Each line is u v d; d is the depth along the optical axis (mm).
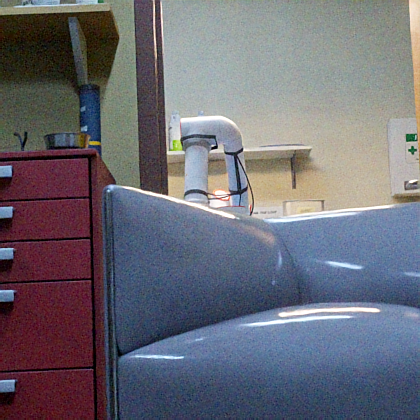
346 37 6148
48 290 2315
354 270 2173
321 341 1684
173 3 6199
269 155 5961
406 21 6152
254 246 2106
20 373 2293
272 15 6176
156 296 1867
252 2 6189
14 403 2285
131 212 1873
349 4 6174
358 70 6121
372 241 2191
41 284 2317
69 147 2404
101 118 2844
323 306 1822
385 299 2132
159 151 2882
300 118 6091
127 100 2849
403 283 2119
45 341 2301
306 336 1705
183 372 1765
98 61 2865
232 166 4339
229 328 1799
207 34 6170
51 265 2322
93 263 2340
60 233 2331
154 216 1906
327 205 6021
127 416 1809
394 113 6082
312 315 1762
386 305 1786
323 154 6060
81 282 2316
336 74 6121
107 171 2591
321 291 2206
